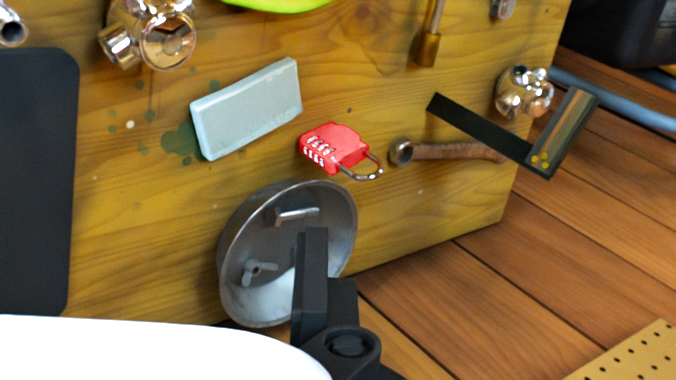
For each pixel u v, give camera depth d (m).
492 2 0.722
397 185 0.767
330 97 0.643
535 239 0.929
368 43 0.642
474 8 0.713
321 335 0.137
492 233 0.924
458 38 0.719
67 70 0.464
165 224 0.590
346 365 0.129
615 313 0.817
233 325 0.692
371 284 0.787
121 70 0.466
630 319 0.812
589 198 1.057
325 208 0.694
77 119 0.484
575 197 1.052
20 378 0.098
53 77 0.460
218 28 0.536
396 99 0.701
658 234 0.997
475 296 0.800
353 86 0.655
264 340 0.110
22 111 0.458
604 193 1.080
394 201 0.777
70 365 0.101
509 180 0.913
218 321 0.686
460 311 0.772
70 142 0.489
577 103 0.638
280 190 0.614
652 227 1.012
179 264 0.620
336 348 0.136
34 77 0.452
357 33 0.628
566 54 1.687
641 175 1.160
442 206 0.842
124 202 0.554
